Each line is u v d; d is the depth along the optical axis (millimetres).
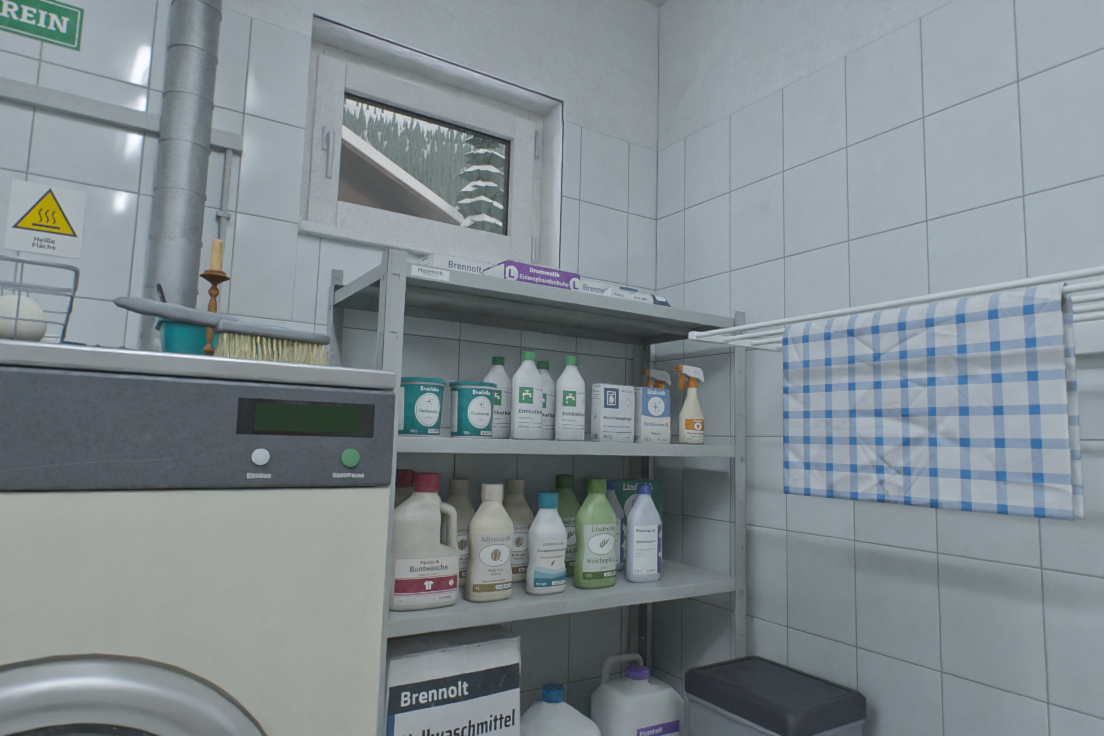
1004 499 1037
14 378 719
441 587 1451
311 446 877
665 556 2244
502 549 1543
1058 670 1308
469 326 1990
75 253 1485
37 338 856
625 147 2368
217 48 1590
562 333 2145
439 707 1434
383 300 1390
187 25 1532
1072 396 1002
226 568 819
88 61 1527
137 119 1547
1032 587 1356
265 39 1738
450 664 1465
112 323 1514
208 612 805
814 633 1757
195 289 1516
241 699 817
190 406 806
